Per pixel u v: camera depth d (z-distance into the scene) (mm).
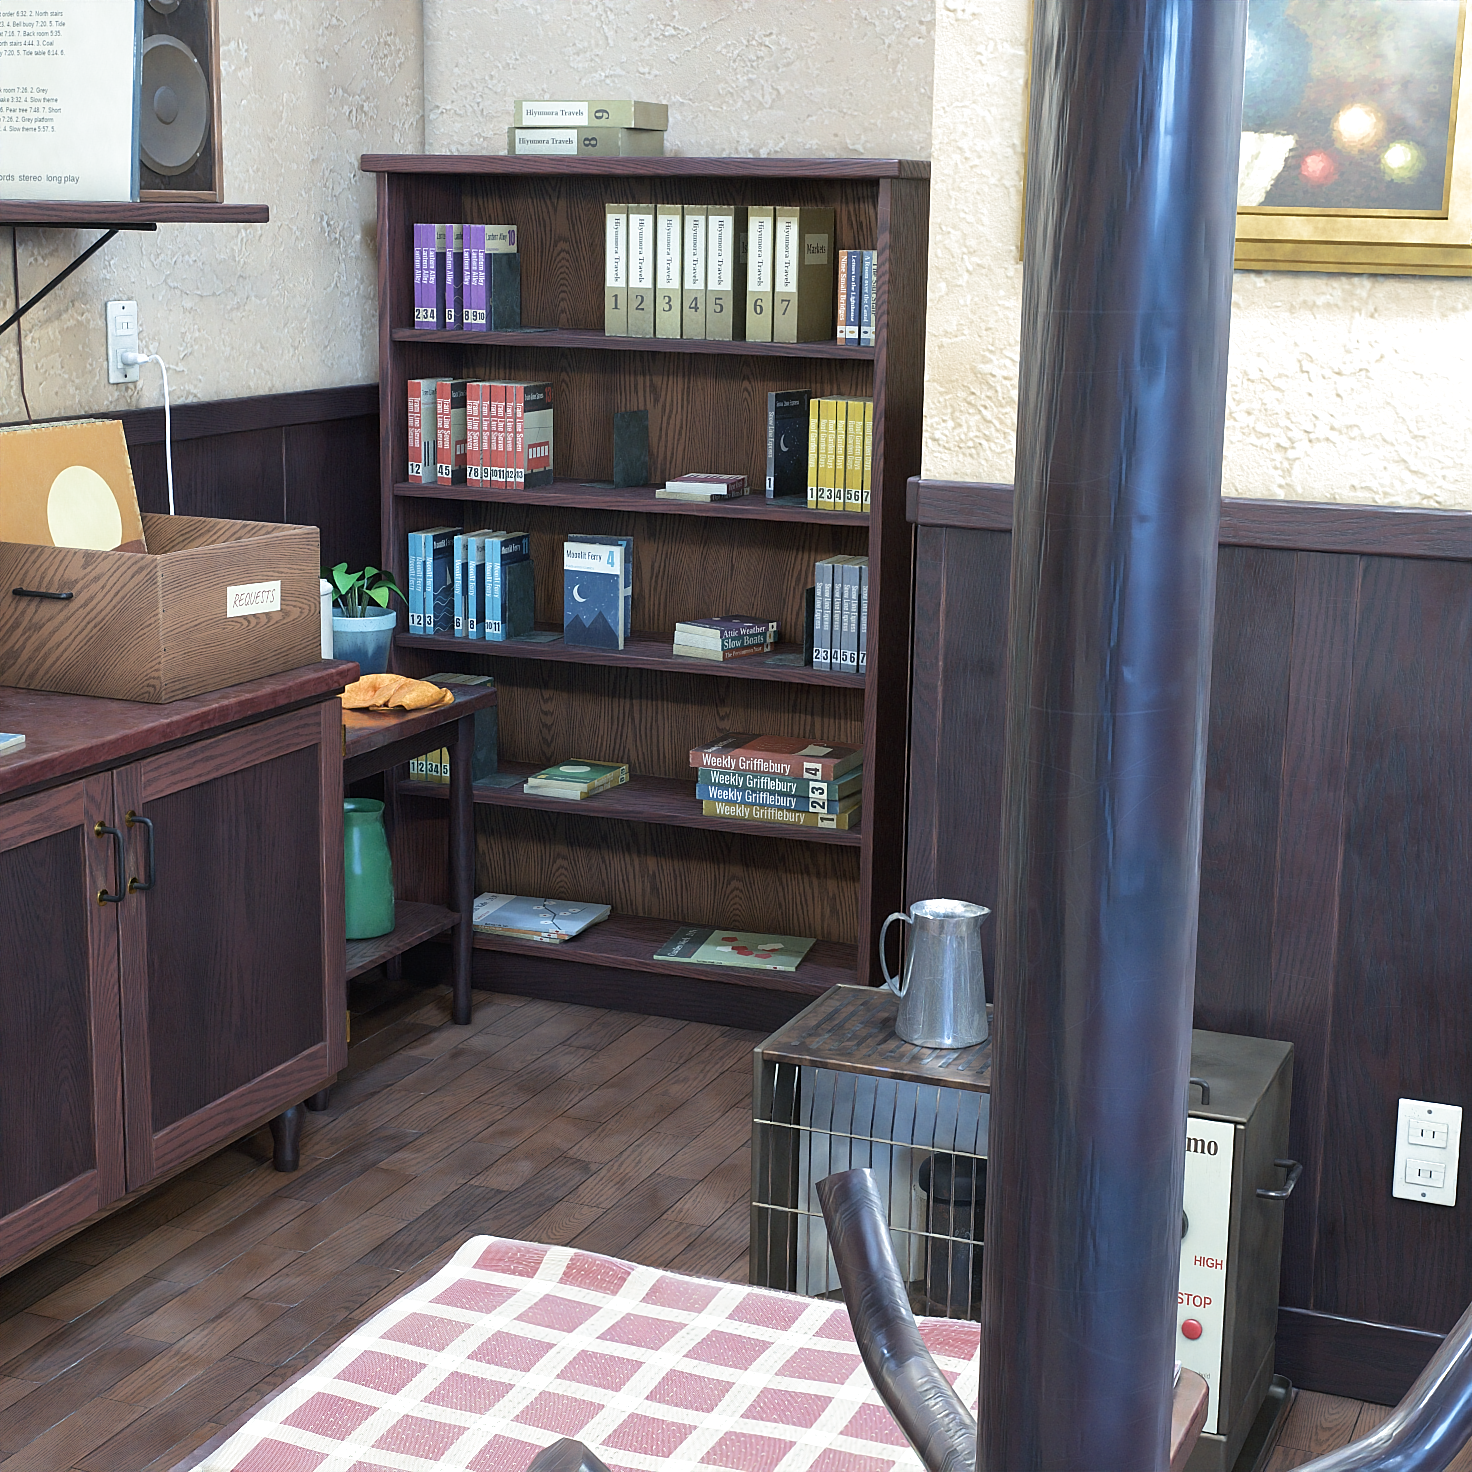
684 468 4413
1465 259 2689
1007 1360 445
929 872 3078
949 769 3047
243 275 4039
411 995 4446
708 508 4135
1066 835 421
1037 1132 433
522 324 4483
